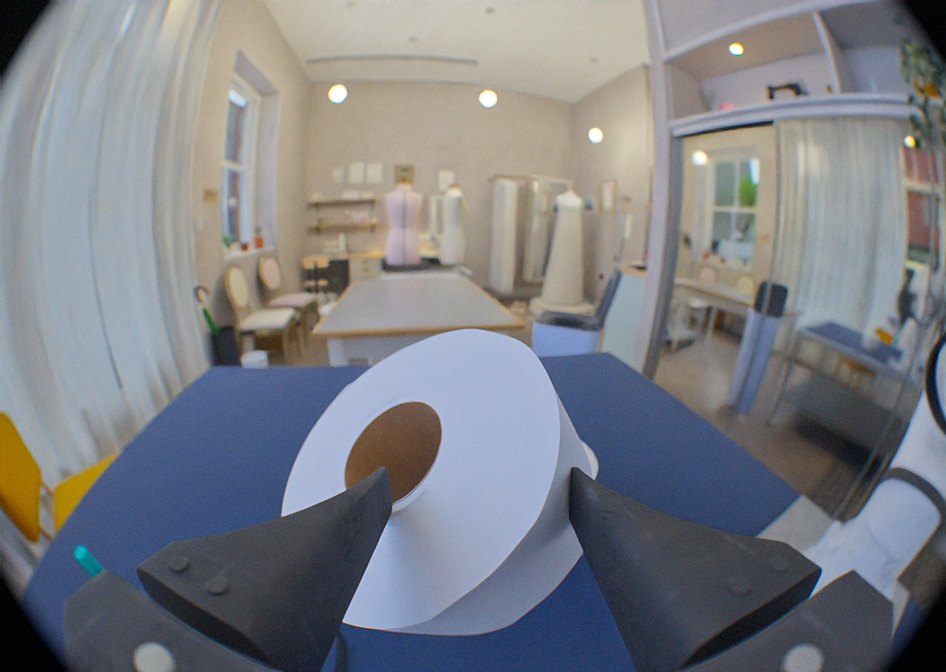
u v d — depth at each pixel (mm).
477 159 4412
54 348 417
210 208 1687
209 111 1374
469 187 4524
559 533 88
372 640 198
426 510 93
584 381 776
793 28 462
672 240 1638
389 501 96
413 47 2850
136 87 602
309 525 55
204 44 929
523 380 120
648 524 55
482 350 147
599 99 3710
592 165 4206
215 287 1856
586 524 76
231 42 1282
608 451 508
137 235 954
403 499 101
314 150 3797
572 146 4654
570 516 91
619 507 66
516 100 4218
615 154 3643
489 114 4214
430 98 3943
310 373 757
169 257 1196
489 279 5052
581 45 2613
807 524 238
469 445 107
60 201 379
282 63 2301
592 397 697
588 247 4585
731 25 720
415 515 93
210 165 1578
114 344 805
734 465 423
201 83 1113
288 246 3472
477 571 70
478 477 95
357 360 2601
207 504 309
